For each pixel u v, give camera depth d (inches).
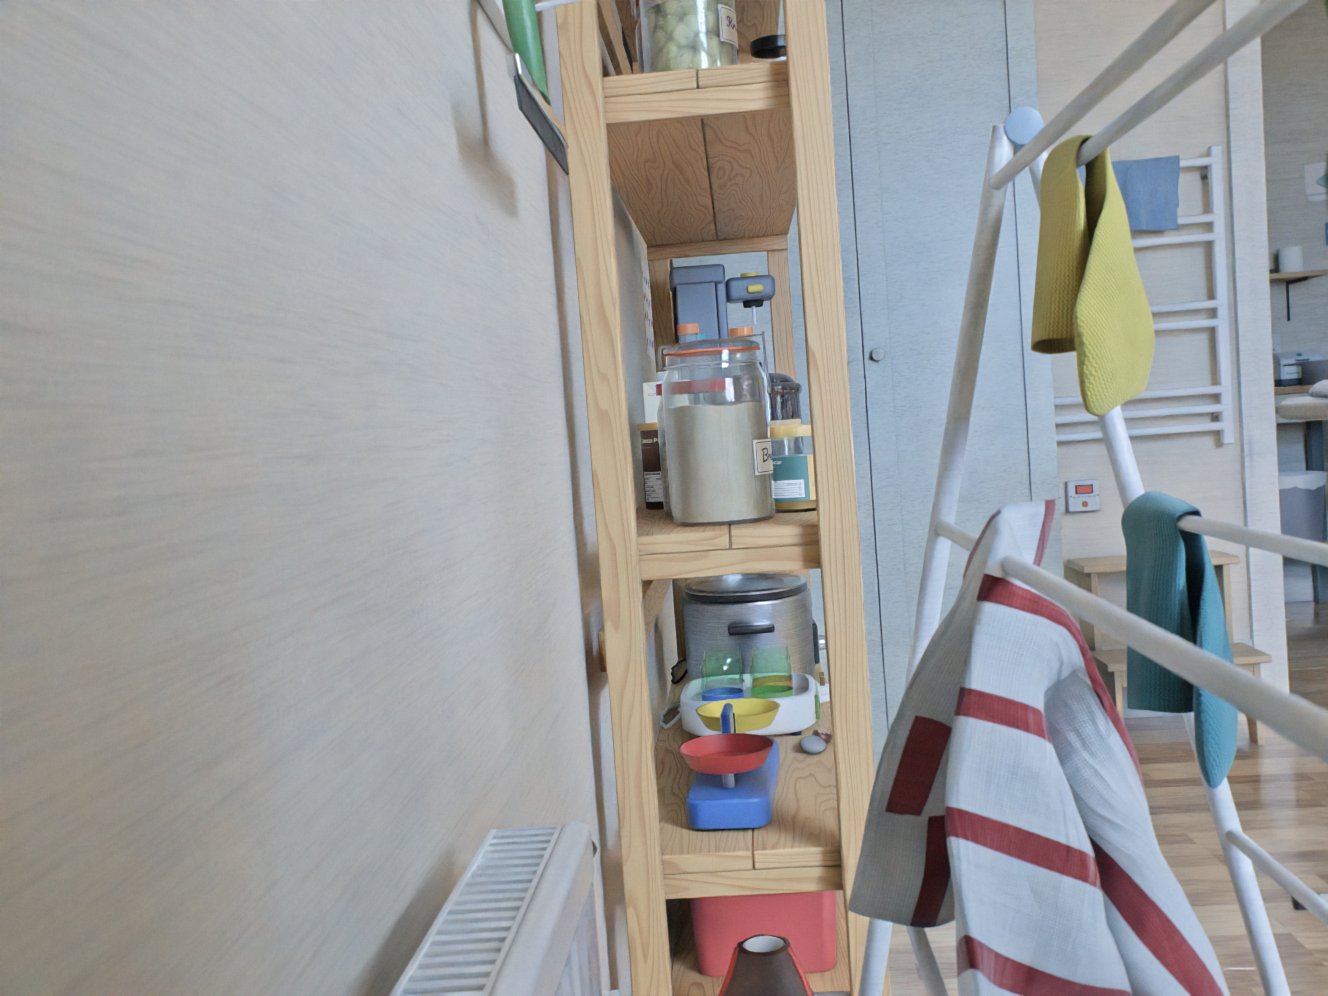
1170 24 17.63
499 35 47.01
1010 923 21.62
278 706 20.85
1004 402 126.00
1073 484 144.61
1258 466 143.51
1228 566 137.97
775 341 104.49
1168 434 144.81
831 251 54.73
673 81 56.05
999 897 21.50
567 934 25.29
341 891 23.29
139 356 16.91
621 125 56.85
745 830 60.85
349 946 23.53
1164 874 22.24
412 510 29.98
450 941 23.80
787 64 55.13
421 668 29.79
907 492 127.10
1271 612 144.58
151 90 17.89
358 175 27.58
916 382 126.39
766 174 77.01
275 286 22.09
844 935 81.75
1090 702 22.62
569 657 53.25
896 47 124.55
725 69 55.88
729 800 60.52
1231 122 141.38
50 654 14.31
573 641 54.74
